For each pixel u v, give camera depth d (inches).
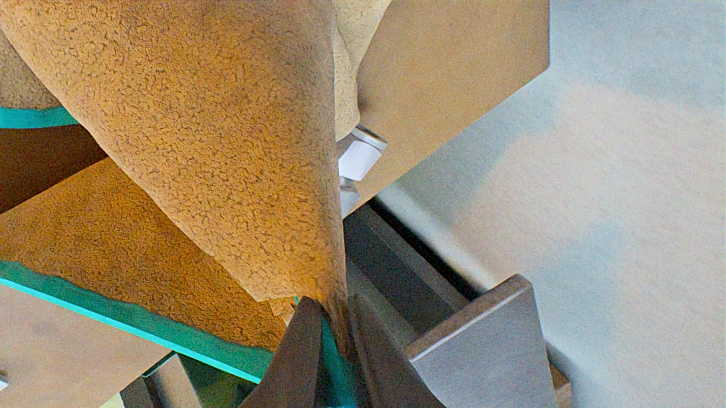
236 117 3.90
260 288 3.77
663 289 15.10
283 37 4.22
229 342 4.13
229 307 4.40
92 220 5.61
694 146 10.06
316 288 3.50
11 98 5.67
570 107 12.05
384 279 39.06
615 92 10.57
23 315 8.77
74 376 10.64
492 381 15.50
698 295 13.93
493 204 20.86
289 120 3.88
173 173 3.97
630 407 27.62
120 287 4.75
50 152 6.82
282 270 3.66
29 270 5.06
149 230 5.32
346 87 6.91
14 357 9.43
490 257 27.36
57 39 4.23
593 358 26.10
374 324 3.10
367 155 7.94
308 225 3.64
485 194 20.75
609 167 12.61
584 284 19.50
